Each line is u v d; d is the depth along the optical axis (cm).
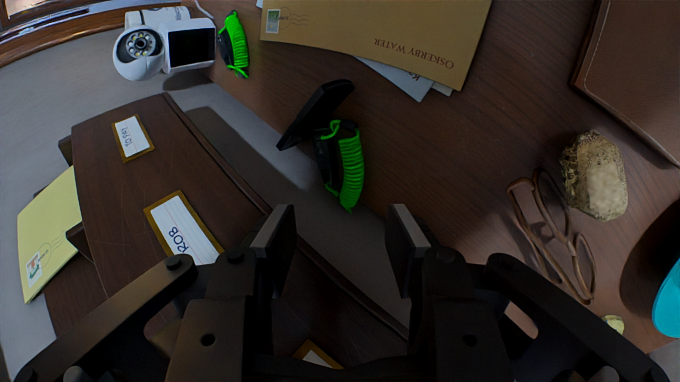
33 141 12.1
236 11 20.6
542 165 11.7
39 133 13.1
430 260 5.4
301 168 26.8
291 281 11.9
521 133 11.8
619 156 6.0
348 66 17.3
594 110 7.8
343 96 18.2
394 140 18.4
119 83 25.7
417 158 17.9
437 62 12.5
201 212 12.5
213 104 29.7
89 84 22.7
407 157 18.4
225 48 23.4
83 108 19.2
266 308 6.1
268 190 22.9
